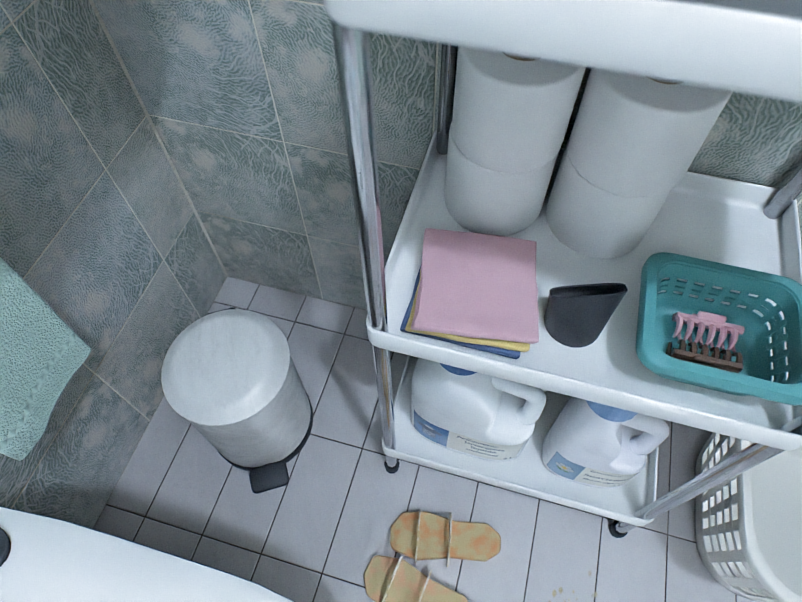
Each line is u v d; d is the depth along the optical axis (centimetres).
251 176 84.6
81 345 64.6
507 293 53.1
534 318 51.5
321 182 81.2
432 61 59.5
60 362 62.9
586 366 52.2
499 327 51.0
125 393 89.6
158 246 89.1
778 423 49.2
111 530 89.3
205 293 107.2
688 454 94.7
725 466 56.6
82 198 71.1
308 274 104.5
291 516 90.2
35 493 75.1
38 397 60.7
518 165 50.9
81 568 51.0
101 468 88.0
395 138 70.1
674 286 52.9
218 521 89.9
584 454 71.6
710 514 82.0
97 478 87.6
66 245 70.3
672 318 53.4
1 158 58.8
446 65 56.3
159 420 98.7
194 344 77.7
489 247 55.9
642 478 82.5
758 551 64.9
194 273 101.6
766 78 22.5
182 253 96.3
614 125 45.2
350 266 98.1
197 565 51.3
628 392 48.2
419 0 23.7
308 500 91.4
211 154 82.8
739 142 57.5
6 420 56.2
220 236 101.8
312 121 71.6
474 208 57.1
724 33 21.5
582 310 50.3
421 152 70.8
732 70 22.6
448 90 58.7
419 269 57.0
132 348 88.6
